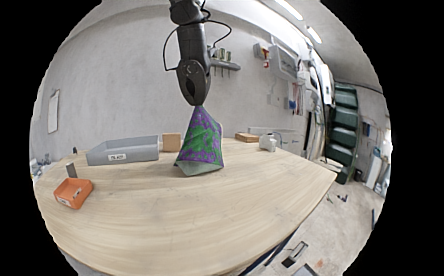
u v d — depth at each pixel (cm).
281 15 61.0
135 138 50.7
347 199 79.0
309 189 21.1
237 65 62.7
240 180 27.8
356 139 87.7
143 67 49.2
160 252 9.7
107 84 43.1
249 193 22.8
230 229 14.4
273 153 47.7
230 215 17.2
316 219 78.3
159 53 49.6
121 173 26.9
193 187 24.8
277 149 53.7
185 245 11.5
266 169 33.2
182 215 16.9
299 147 119.5
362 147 107.6
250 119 82.4
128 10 21.4
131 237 10.6
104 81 41.4
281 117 94.1
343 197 83.0
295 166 34.3
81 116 39.7
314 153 148.4
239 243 11.9
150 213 16.1
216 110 72.0
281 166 34.9
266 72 76.9
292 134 106.8
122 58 41.4
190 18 13.6
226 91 70.7
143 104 56.0
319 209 90.6
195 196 21.9
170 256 9.5
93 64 32.5
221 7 46.0
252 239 12.3
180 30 16.2
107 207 14.2
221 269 8.2
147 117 58.9
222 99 71.3
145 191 21.6
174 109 63.2
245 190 23.8
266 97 82.7
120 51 38.8
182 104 64.0
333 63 101.7
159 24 40.7
